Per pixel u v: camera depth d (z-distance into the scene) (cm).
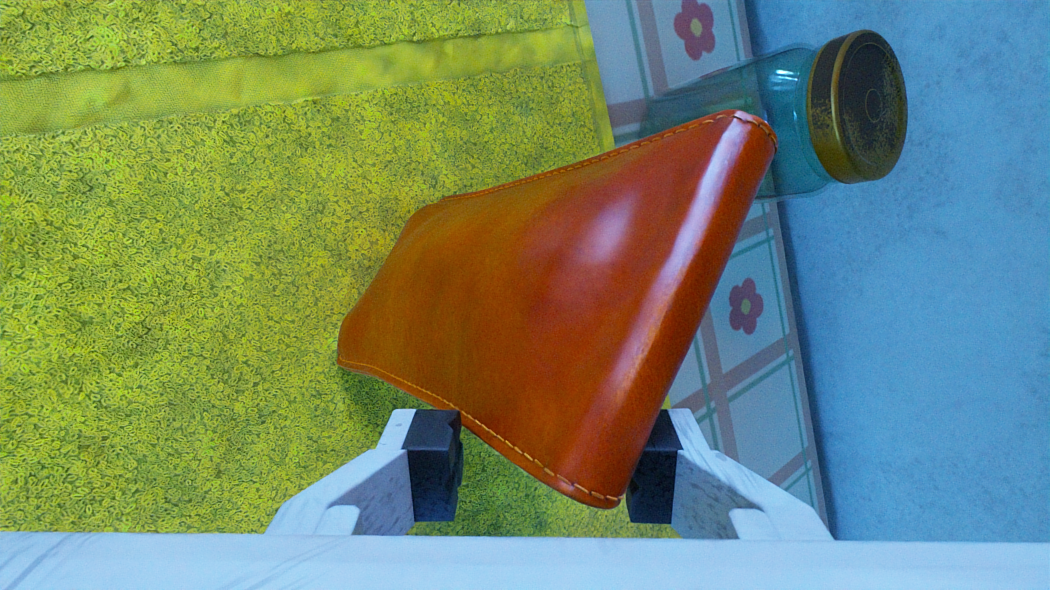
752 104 38.6
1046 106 29.5
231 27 20.8
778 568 6.7
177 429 20.2
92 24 18.6
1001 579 6.5
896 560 6.8
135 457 19.6
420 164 25.0
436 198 25.5
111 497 19.2
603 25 31.1
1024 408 34.5
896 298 38.7
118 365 19.2
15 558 7.2
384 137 24.1
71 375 18.6
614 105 31.7
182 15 20.0
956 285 35.5
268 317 21.8
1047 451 34.2
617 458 9.5
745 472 9.7
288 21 21.9
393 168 24.4
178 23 19.9
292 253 22.2
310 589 6.6
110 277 19.1
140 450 19.6
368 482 9.9
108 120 18.9
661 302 10.3
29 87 17.8
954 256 35.1
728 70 37.1
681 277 10.4
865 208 38.5
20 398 17.9
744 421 39.0
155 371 19.8
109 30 18.9
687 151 12.0
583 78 29.9
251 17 21.2
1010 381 34.7
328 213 22.9
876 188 37.5
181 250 20.2
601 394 9.8
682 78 34.7
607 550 7.1
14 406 17.8
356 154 23.5
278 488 22.2
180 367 20.2
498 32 27.0
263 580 6.8
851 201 39.1
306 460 22.7
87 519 18.9
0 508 17.7
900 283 38.1
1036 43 29.1
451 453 11.1
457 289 14.2
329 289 23.0
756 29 40.8
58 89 18.2
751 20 40.9
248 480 21.6
